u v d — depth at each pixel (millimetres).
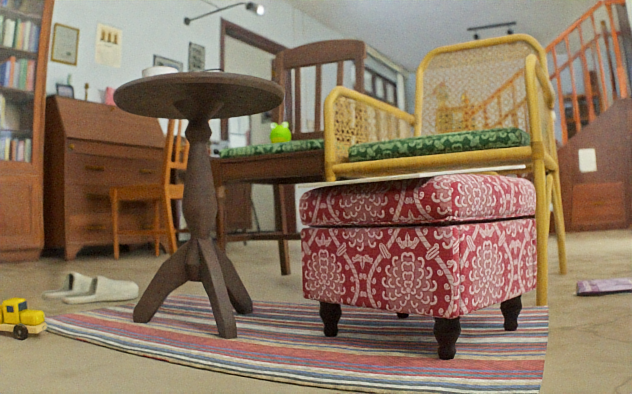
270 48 5778
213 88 1023
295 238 1830
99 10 3654
